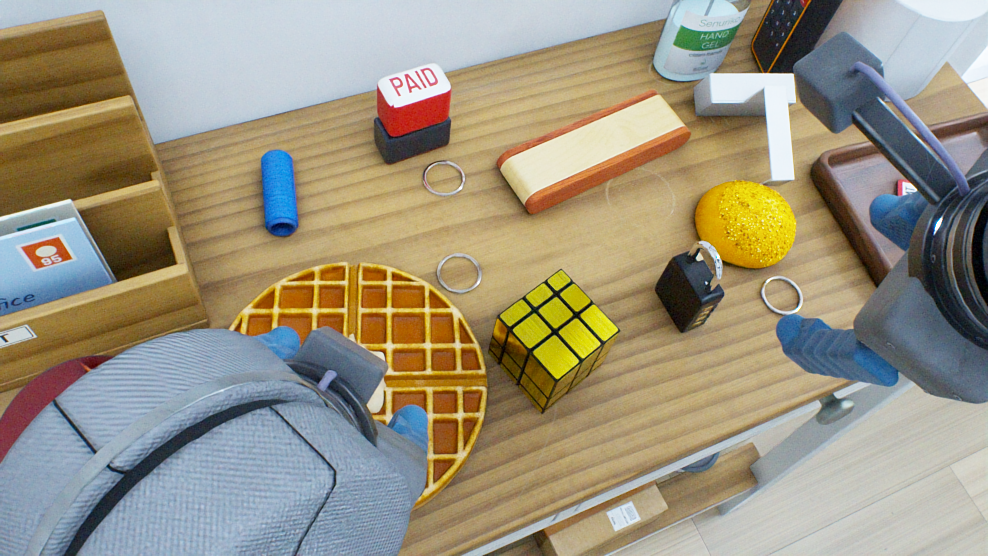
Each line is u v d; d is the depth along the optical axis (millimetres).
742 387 589
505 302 598
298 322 557
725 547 1362
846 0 703
